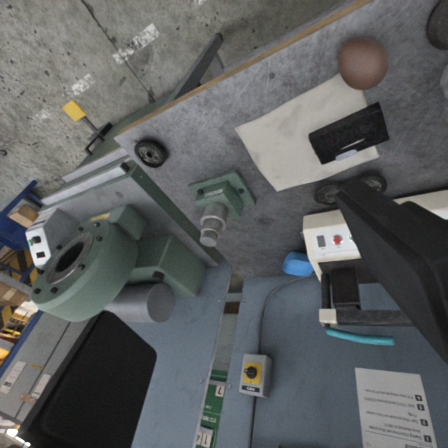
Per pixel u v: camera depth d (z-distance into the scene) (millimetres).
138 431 882
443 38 340
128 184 826
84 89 1462
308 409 688
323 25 374
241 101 478
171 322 1117
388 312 553
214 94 478
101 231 841
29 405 3659
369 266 76
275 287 974
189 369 934
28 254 3207
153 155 598
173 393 906
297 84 436
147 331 1153
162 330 1113
